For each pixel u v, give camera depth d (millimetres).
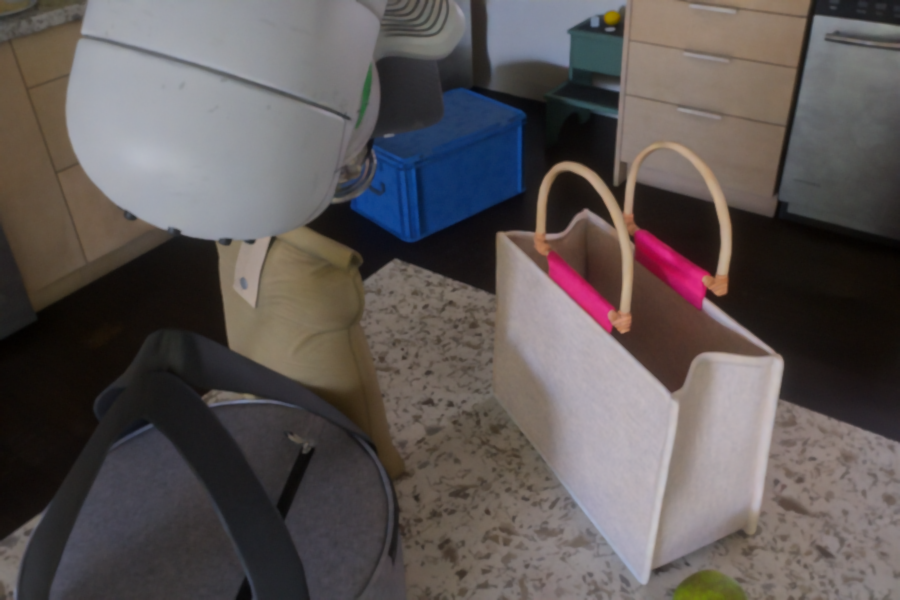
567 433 823
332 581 628
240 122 189
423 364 1038
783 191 2923
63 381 2486
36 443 2275
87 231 2772
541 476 879
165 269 2972
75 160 2659
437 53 372
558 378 813
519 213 3183
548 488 865
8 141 2467
